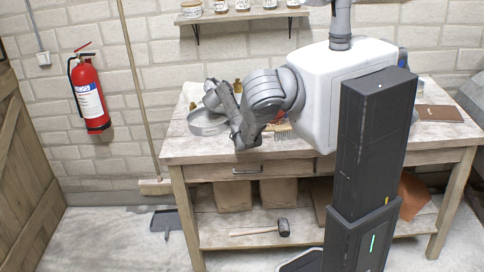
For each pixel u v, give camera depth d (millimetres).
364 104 861
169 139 1661
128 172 2430
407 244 2054
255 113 1006
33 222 2127
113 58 1997
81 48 1847
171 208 2527
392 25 1853
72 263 2160
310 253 1781
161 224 2400
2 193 1882
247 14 1688
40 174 2284
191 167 1614
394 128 959
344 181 1035
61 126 2245
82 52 1979
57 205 2463
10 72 1987
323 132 1007
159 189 2429
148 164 2385
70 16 1865
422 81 1782
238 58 1986
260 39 1923
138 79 2061
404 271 1902
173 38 1933
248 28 1893
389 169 1039
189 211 1750
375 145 951
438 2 1768
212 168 1614
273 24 1876
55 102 2153
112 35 1922
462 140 1462
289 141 1562
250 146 1350
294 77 975
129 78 2058
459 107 1671
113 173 2439
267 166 1601
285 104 987
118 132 2258
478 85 1746
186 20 1700
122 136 2273
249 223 2024
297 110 1017
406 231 1845
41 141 2316
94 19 1876
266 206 2109
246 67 2010
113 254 2208
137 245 2261
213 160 1547
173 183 1659
